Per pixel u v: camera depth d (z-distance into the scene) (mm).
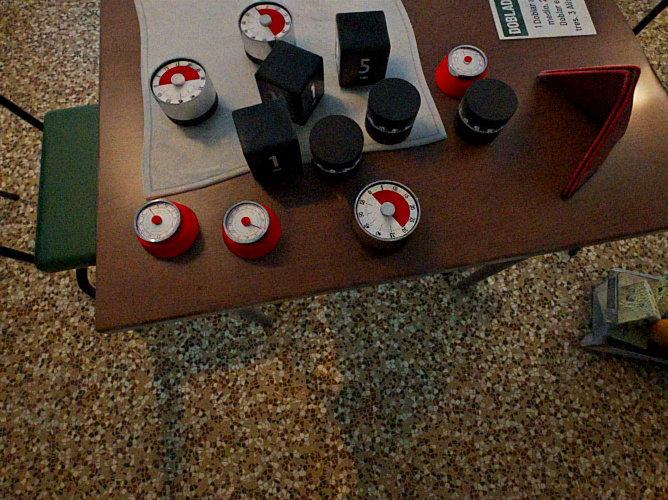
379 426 1052
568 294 1177
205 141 472
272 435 1042
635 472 1023
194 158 464
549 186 458
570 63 519
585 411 1070
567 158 471
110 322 401
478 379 1094
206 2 546
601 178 463
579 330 1142
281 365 1100
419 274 426
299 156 428
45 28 1494
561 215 446
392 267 424
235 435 1041
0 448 1024
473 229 439
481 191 455
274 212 443
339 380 1089
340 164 410
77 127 807
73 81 1414
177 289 413
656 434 1053
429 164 466
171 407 1062
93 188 762
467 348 1121
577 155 473
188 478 1007
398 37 528
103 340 1117
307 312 1150
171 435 1039
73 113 818
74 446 1028
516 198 453
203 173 457
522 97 500
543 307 1163
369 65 464
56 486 998
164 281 416
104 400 1065
